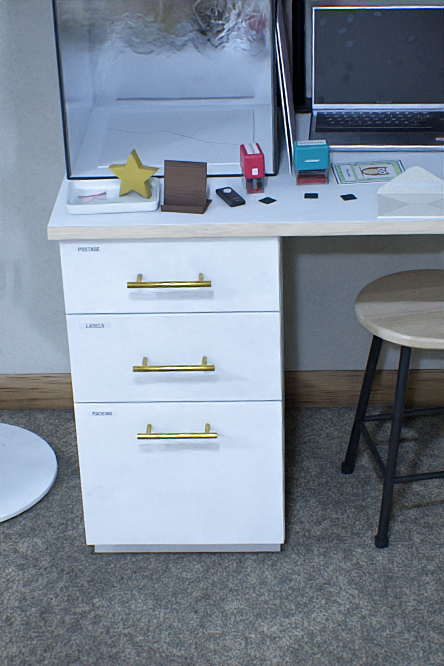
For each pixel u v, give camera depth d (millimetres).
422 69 3148
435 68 3145
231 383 2899
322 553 3123
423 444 3475
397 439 3058
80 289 2818
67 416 3639
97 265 2794
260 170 2818
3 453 3444
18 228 3466
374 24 3136
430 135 3034
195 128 3135
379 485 3334
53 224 2750
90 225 2740
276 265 2781
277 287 2801
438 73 3147
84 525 3239
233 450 2968
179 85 3248
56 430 3584
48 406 3667
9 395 3657
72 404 3662
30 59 3280
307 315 3541
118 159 2997
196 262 2784
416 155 2985
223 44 3203
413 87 3158
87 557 3138
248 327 2842
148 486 3014
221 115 3198
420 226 2716
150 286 2761
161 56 3220
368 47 3148
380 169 2923
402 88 3161
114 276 2803
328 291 3510
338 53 3157
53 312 3562
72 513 3280
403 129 3068
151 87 3252
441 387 3602
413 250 3454
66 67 2882
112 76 3244
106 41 3209
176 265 2788
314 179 2868
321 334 3562
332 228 2724
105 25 3193
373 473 3377
